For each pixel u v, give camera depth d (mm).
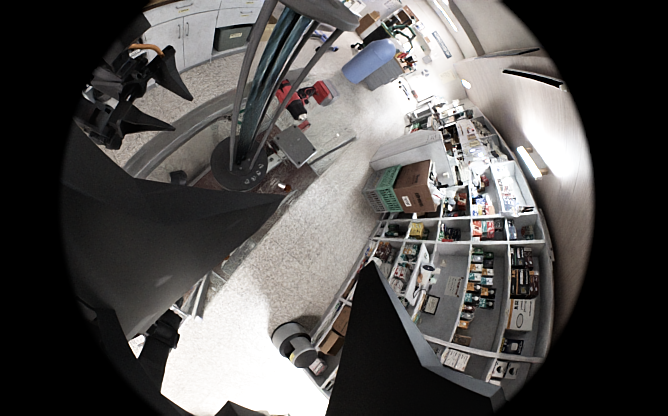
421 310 1034
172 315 206
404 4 2209
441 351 681
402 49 2873
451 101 4331
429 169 1507
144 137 652
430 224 1632
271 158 583
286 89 420
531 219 647
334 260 1740
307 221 1573
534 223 629
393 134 3010
